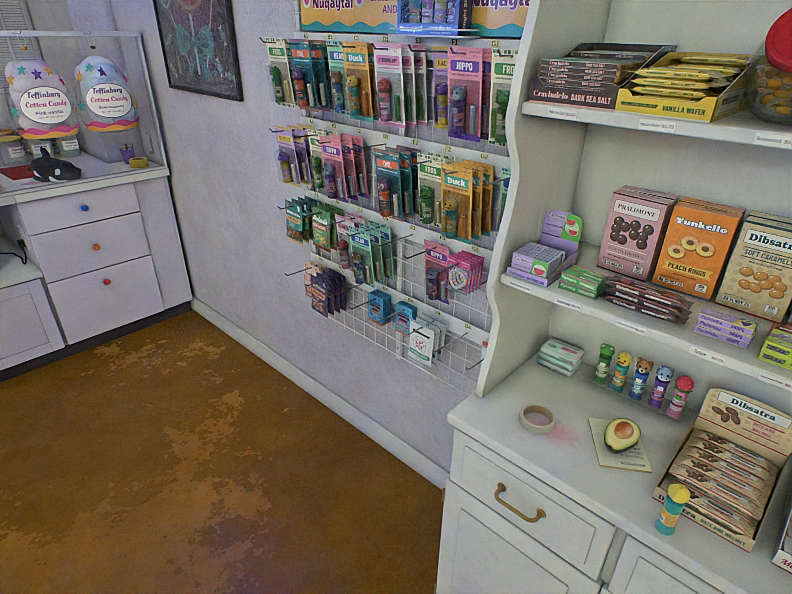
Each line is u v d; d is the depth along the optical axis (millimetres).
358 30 1422
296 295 2238
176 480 1985
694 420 1018
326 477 2011
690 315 891
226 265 2631
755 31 849
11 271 2395
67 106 2124
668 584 869
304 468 2050
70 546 1729
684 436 984
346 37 1465
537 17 814
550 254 994
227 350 2779
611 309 905
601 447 1039
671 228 934
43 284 2449
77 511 1852
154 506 1877
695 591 840
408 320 1665
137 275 2758
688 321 872
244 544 1746
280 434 2217
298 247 2089
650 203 945
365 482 1993
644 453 1026
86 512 1849
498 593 1229
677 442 1062
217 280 2778
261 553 1718
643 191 994
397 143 1472
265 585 1620
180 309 3097
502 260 1015
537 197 1034
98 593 1588
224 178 2320
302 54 1451
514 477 1047
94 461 2063
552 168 1039
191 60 2135
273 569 1668
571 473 982
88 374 2569
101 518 1828
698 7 891
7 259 2513
